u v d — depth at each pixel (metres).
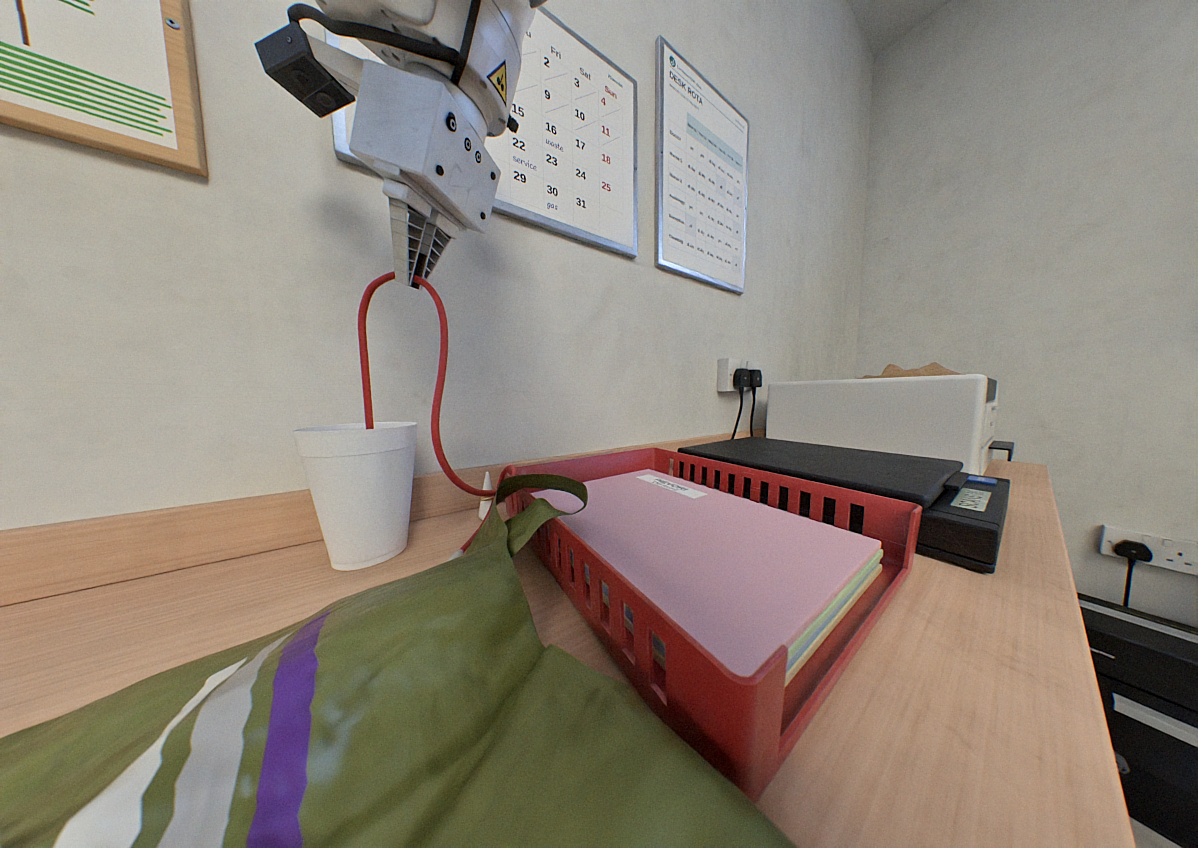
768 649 0.149
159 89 0.253
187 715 0.110
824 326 1.108
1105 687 0.819
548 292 0.479
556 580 0.247
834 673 0.155
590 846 0.084
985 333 1.019
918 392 0.527
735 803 0.087
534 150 0.438
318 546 0.315
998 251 0.988
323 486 0.253
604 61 0.495
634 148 0.541
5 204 0.226
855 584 0.215
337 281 0.335
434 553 0.299
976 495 0.333
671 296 0.639
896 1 1.047
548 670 0.138
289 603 0.228
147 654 0.183
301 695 0.122
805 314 1.012
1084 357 0.870
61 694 0.159
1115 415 0.835
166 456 0.275
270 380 0.310
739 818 0.084
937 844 0.104
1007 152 0.963
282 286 0.311
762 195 0.815
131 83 0.245
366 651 0.143
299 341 0.320
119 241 0.254
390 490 0.280
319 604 0.226
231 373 0.294
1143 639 0.684
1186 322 0.752
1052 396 0.917
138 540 0.259
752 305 0.821
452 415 0.410
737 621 0.167
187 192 0.273
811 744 0.134
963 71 1.030
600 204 0.507
